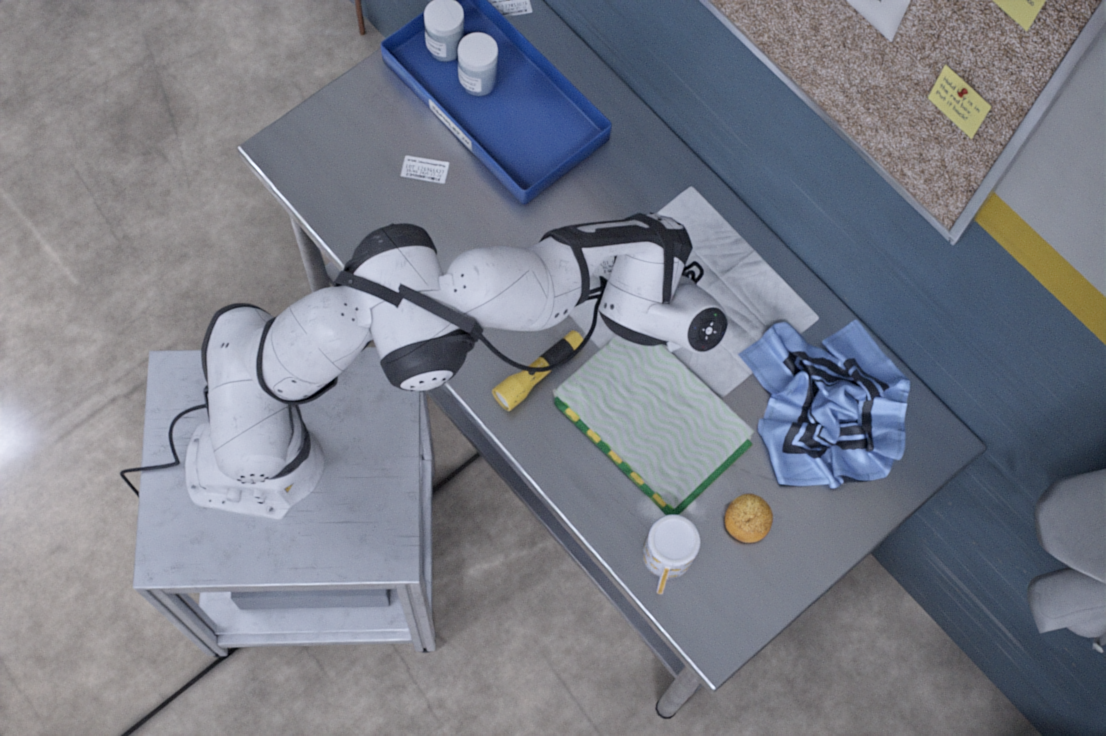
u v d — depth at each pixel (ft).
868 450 7.447
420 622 8.580
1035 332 6.525
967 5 5.393
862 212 7.078
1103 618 6.527
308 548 7.606
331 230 7.897
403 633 9.150
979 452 7.535
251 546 7.603
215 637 9.065
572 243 6.284
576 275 6.286
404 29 8.189
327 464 7.768
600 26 8.089
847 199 7.115
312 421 7.850
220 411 6.555
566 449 7.490
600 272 7.834
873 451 7.499
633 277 6.741
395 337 5.943
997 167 5.852
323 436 7.822
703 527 7.361
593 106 8.016
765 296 7.813
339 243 7.871
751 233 7.945
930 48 5.734
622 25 7.867
